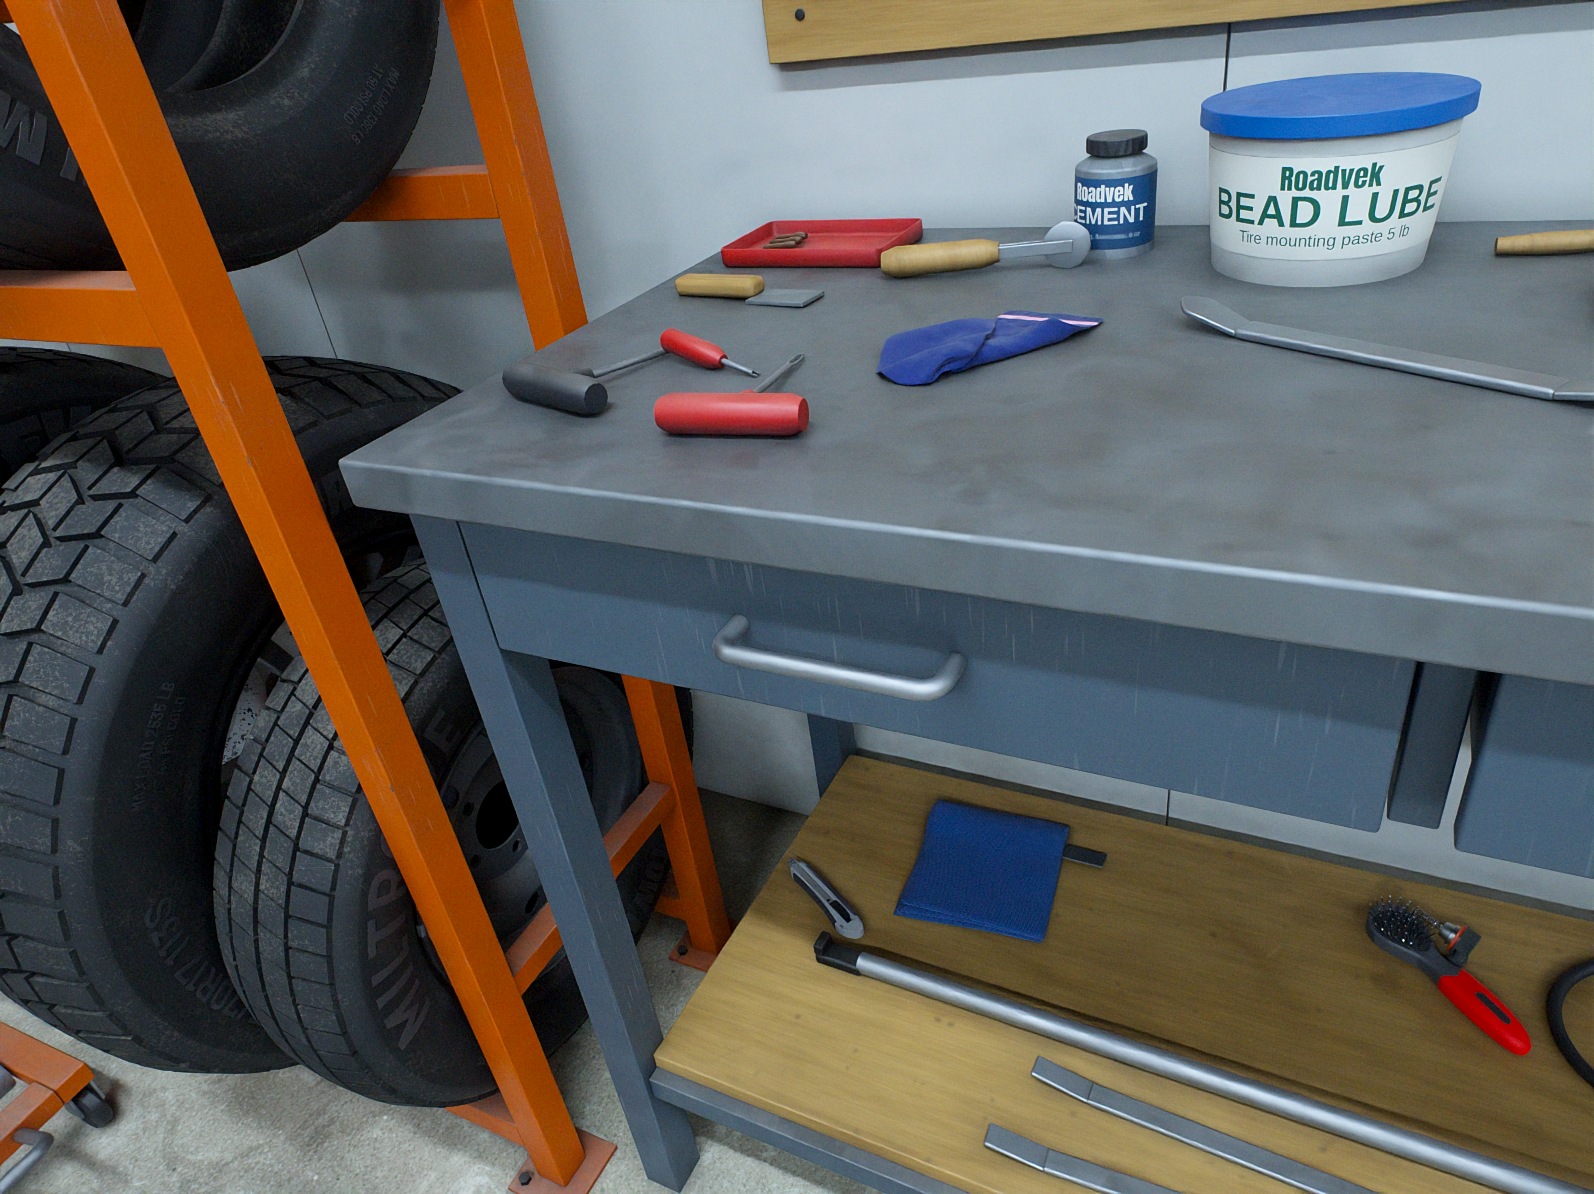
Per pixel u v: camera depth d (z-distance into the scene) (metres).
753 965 1.148
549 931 1.100
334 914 0.904
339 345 1.547
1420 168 0.712
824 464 0.603
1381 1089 0.947
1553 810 0.478
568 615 0.720
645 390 0.747
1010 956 1.117
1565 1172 0.869
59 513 0.898
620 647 0.713
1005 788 1.417
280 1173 1.246
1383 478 0.511
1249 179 0.749
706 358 0.757
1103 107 0.933
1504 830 0.494
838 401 0.684
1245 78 0.874
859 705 0.641
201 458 0.925
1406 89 0.733
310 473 0.979
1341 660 0.486
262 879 0.914
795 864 1.256
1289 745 0.522
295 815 0.907
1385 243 0.738
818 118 1.052
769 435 0.644
